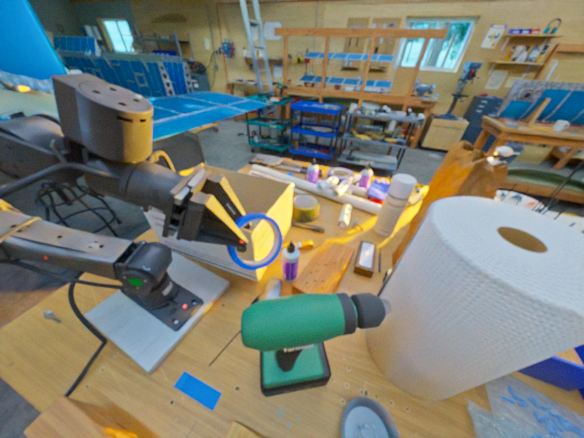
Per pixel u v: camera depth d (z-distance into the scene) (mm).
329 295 254
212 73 5576
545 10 3092
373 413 327
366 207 760
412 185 548
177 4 4916
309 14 4126
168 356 379
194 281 487
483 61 3621
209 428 308
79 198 1522
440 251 220
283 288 502
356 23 3930
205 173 294
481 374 246
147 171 248
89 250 333
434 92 3700
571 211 2563
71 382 343
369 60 2693
